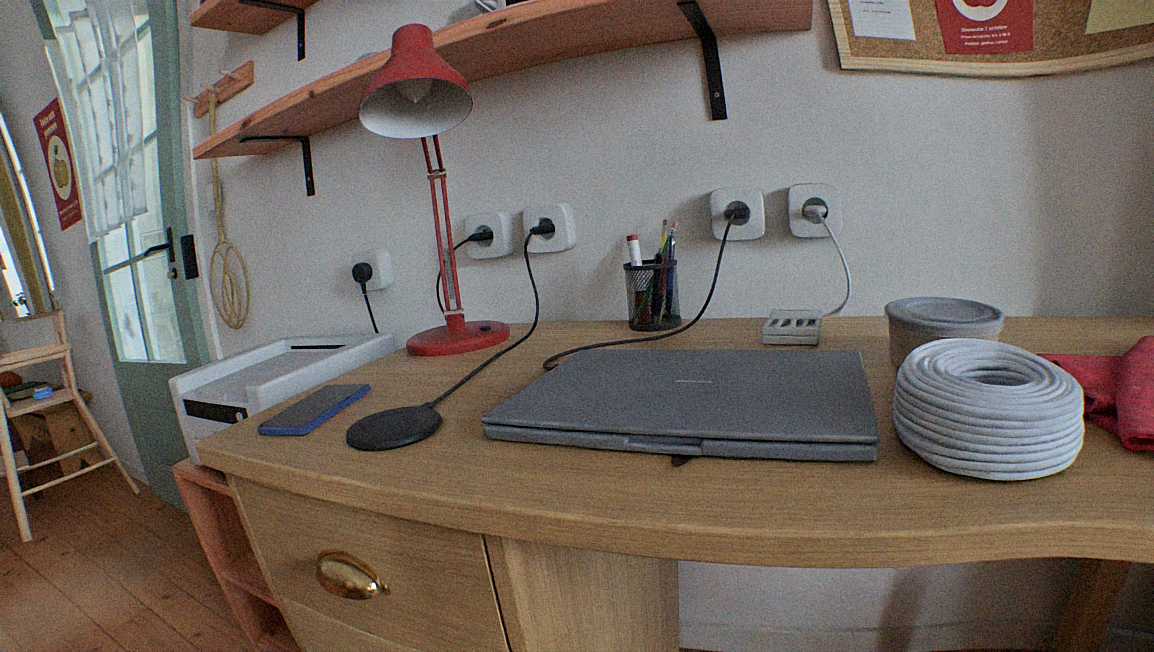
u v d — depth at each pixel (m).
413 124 0.654
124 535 1.608
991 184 0.650
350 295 1.177
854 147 0.731
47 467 2.327
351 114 0.998
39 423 2.475
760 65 0.748
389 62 0.549
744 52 0.751
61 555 1.449
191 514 0.963
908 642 0.882
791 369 0.497
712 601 1.045
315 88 0.792
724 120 0.797
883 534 0.270
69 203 1.816
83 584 1.286
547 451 0.443
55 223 1.947
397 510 0.406
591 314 0.973
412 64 0.530
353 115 1.011
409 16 0.937
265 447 0.504
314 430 0.543
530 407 0.481
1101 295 0.606
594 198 0.912
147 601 1.231
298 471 0.447
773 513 0.313
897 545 0.267
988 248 0.680
